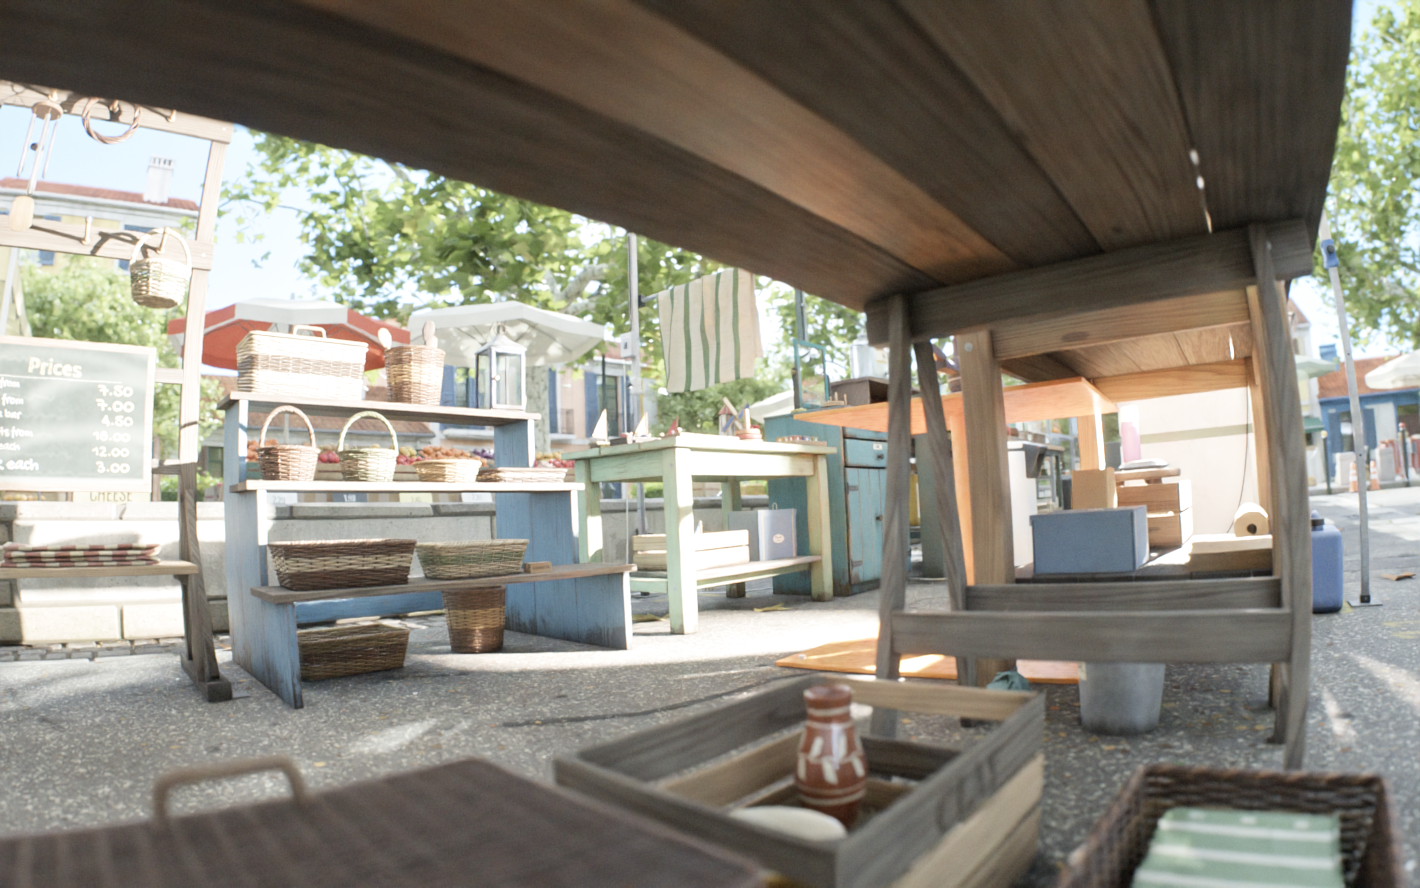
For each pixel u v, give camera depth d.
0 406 1.253
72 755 0.897
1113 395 2.112
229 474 1.819
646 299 3.612
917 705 0.772
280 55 0.399
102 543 2.004
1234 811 0.517
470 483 2.029
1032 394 1.575
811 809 0.704
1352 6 0.316
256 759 0.380
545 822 0.408
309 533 2.627
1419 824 0.476
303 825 0.374
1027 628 0.824
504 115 0.528
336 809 0.403
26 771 0.782
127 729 1.087
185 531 1.630
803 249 0.880
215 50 0.375
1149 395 2.031
